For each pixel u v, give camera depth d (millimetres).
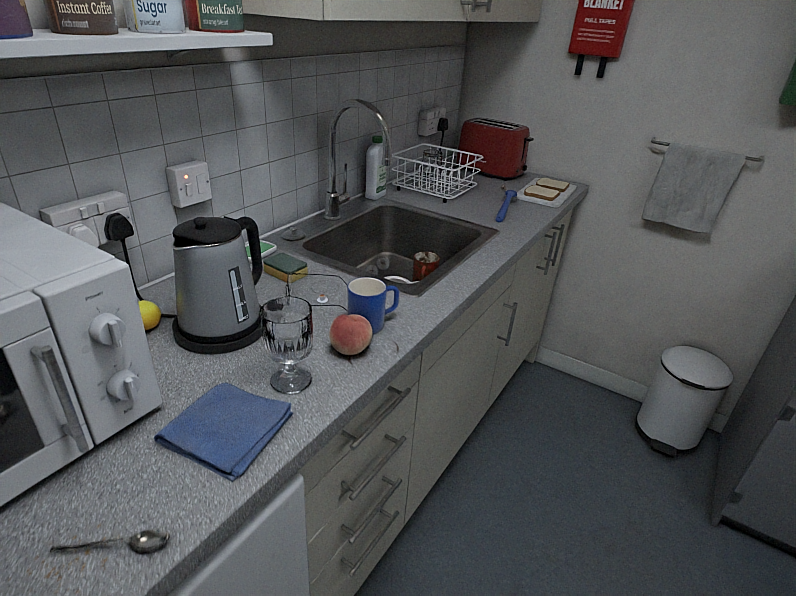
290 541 832
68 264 664
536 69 1955
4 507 652
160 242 1143
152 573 591
